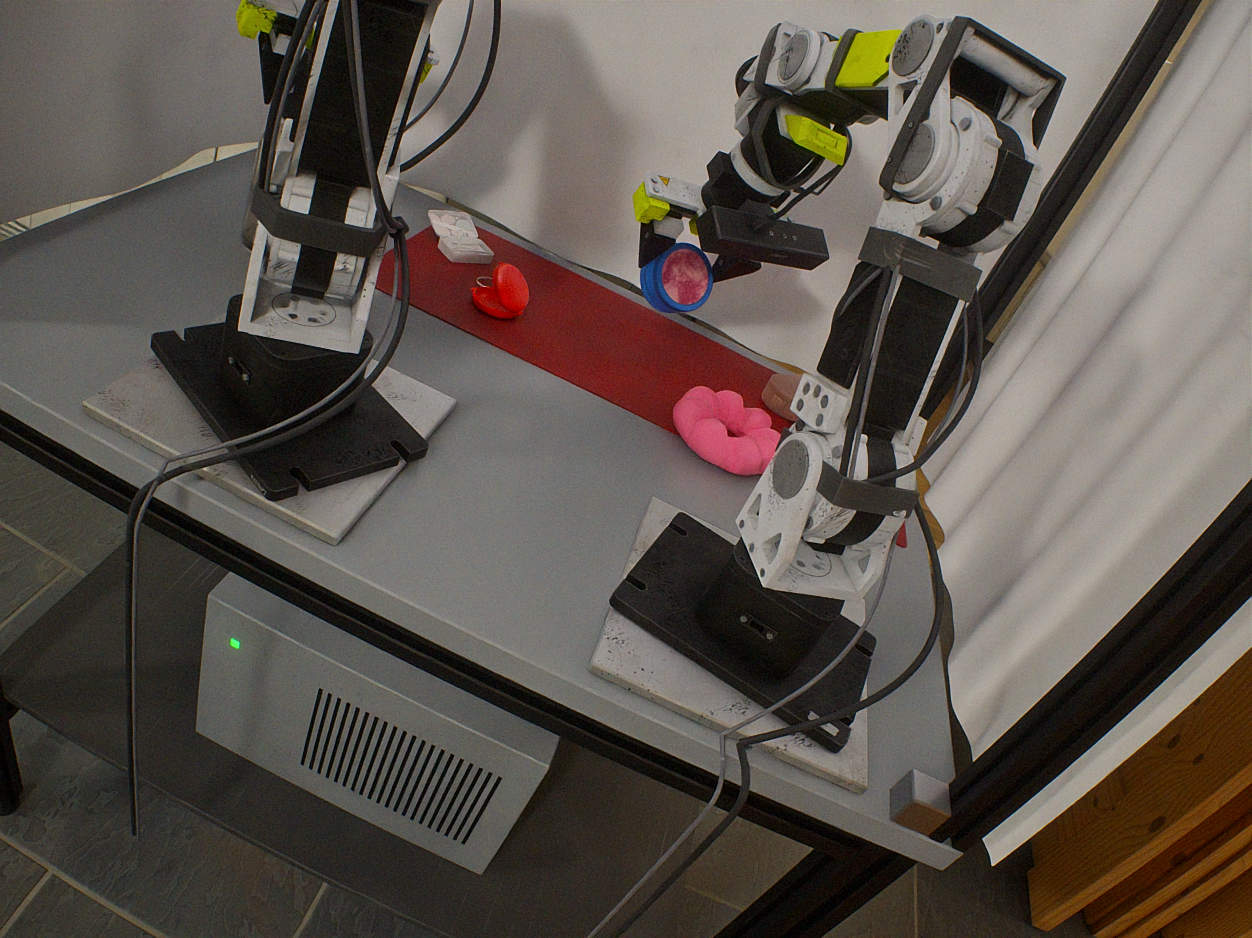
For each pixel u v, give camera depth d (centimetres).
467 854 86.0
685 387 85.2
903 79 46.5
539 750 76.0
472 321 78.3
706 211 65.6
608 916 54.5
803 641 52.8
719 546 63.2
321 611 53.2
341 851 83.4
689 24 83.4
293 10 55.7
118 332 57.0
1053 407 69.6
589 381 78.2
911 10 77.9
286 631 74.6
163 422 50.8
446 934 81.1
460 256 86.3
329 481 52.5
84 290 58.9
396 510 55.0
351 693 76.0
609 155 92.1
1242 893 134.7
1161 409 54.0
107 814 95.5
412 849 86.9
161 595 97.8
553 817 97.1
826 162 88.0
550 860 92.5
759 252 67.9
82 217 66.3
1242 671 123.7
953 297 48.2
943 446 91.3
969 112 42.4
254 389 52.1
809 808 51.3
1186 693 41.6
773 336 99.0
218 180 81.1
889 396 49.6
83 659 86.6
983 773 49.2
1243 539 35.9
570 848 94.7
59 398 49.7
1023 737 47.1
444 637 50.3
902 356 48.7
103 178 69.0
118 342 56.1
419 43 42.7
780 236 68.2
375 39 42.0
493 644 49.7
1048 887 141.0
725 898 123.4
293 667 76.1
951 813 49.6
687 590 57.7
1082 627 52.9
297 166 46.6
